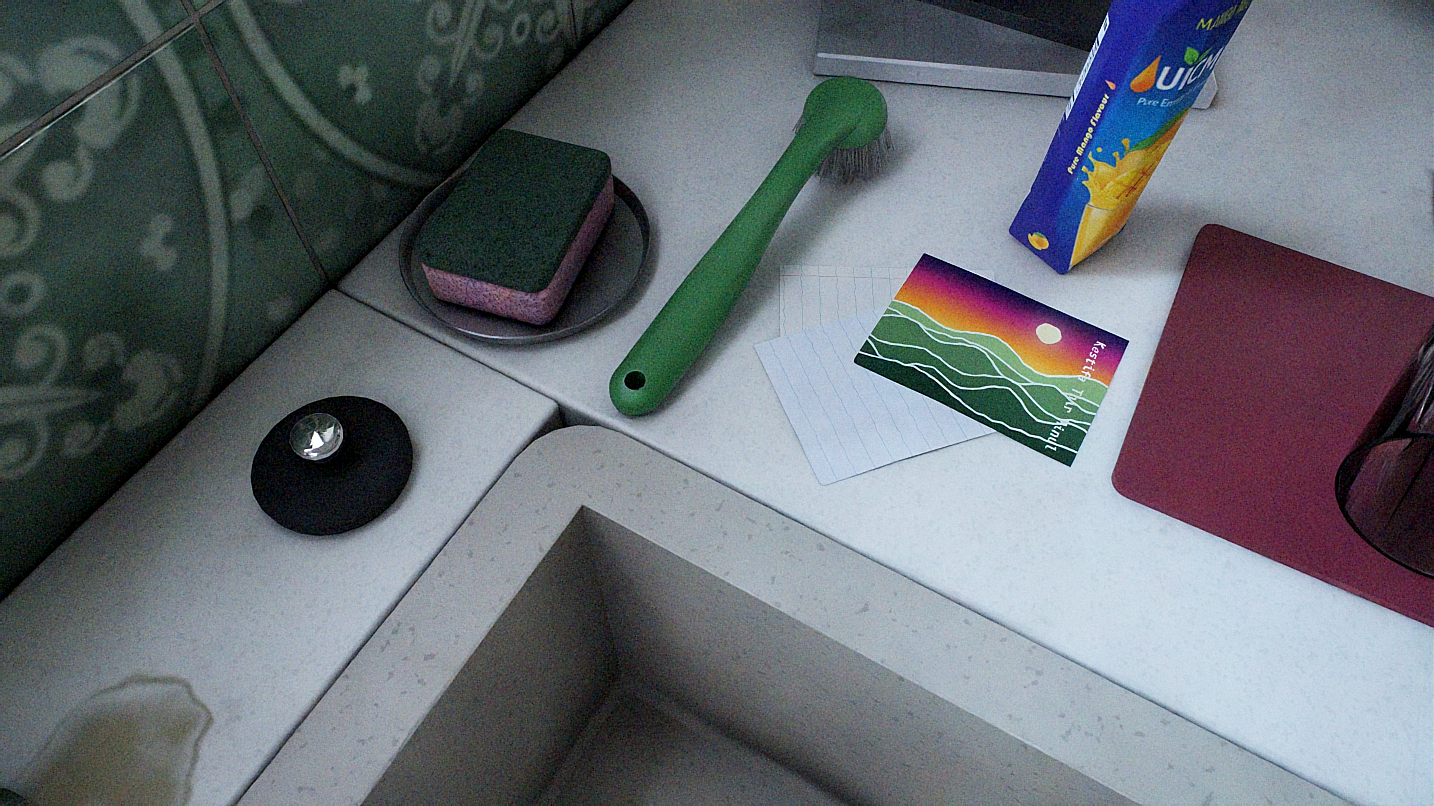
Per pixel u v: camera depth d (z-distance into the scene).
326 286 0.448
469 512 0.382
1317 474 0.388
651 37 0.548
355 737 0.329
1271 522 0.376
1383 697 0.343
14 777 0.325
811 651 0.369
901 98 0.520
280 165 0.392
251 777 0.326
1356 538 0.373
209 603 0.359
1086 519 0.381
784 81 0.527
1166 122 0.381
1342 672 0.348
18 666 0.345
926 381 0.415
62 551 0.370
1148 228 0.469
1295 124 0.511
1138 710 0.336
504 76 0.497
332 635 0.353
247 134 0.371
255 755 0.329
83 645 0.350
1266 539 0.372
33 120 0.299
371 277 0.447
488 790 0.418
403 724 0.331
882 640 0.349
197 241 0.372
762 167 0.490
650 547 0.376
